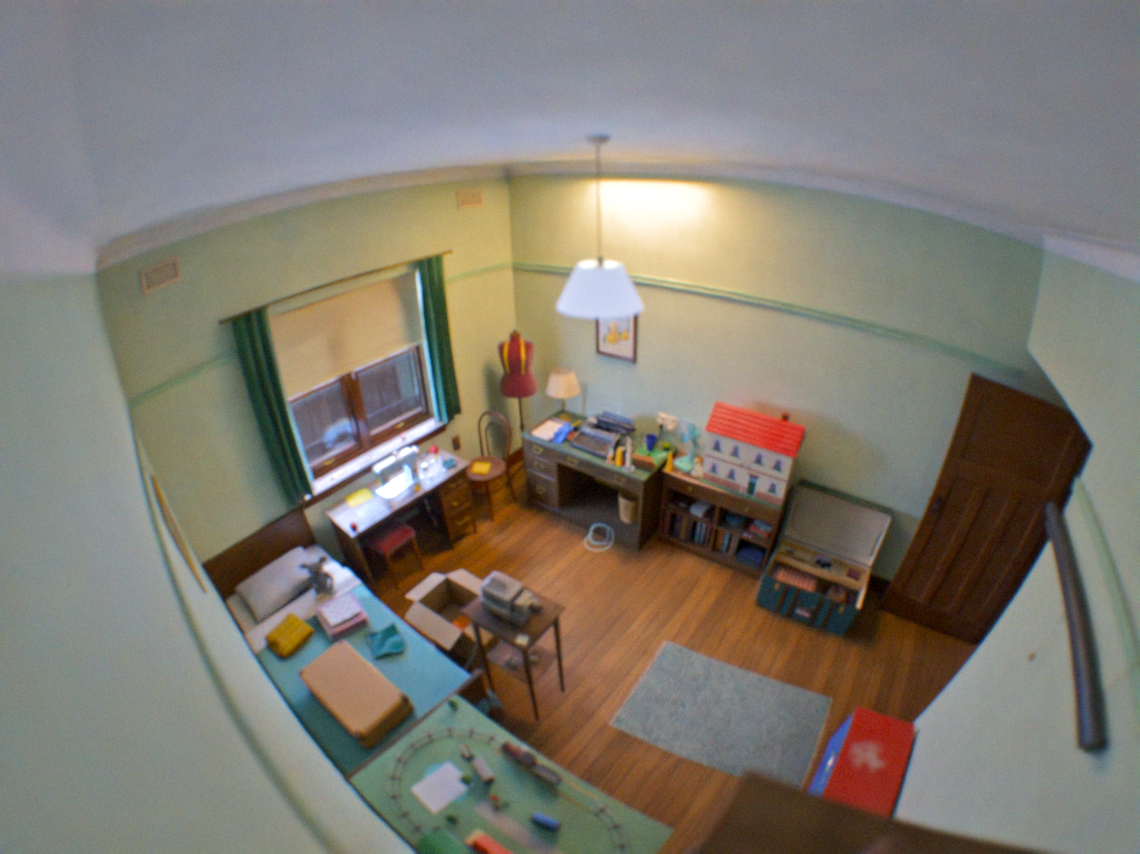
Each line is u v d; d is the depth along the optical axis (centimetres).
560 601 360.9
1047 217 103.0
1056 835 38.2
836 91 48.5
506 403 495.9
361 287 334.4
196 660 64.6
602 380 436.6
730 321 339.6
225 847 19.6
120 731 18.2
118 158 36.3
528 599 233.4
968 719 131.0
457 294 403.5
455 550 412.6
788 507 368.0
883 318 266.1
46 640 15.0
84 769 10.8
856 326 279.2
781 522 361.8
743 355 344.1
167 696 34.8
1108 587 68.3
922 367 259.4
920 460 281.3
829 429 321.8
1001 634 140.0
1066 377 137.1
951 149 62.7
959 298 224.9
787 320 311.6
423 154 181.1
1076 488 108.8
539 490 454.7
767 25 29.9
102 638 25.7
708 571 381.4
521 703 279.7
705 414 385.1
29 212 26.6
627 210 351.3
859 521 327.6
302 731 178.9
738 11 27.8
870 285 263.3
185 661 55.2
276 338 289.0
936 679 245.7
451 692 217.7
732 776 221.1
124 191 57.6
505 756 183.1
